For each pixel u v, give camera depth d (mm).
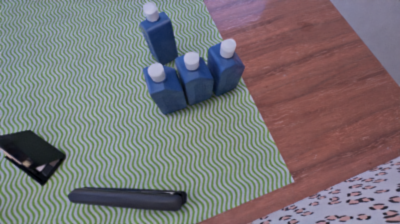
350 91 490
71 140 449
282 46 537
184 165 429
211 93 450
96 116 469
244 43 541
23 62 522
